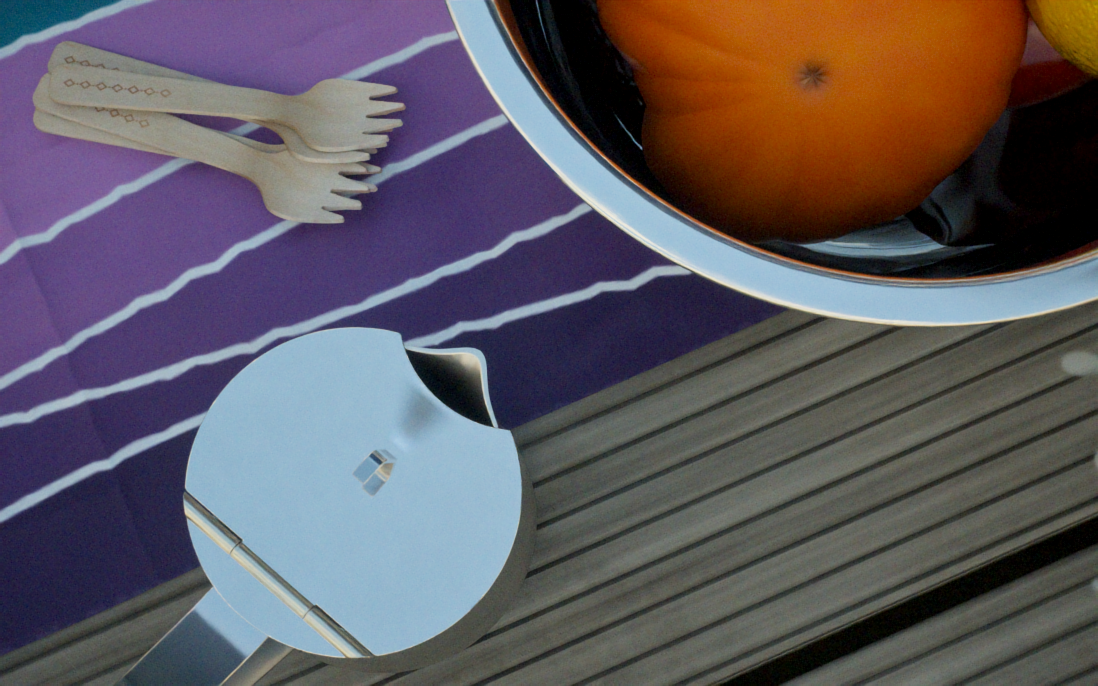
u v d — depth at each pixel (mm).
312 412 532
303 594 525
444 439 531
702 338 635
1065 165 624
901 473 628
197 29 653
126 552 623
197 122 649
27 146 647
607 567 623
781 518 625
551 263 640
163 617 620
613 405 632
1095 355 635
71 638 619
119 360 634
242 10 654
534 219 642
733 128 555
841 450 629
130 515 625
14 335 636
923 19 542
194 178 645
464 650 618
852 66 545
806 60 545
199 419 631
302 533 527
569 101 609
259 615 524
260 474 529
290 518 527
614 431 631
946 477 628
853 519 625
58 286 639
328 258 640
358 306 637
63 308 637
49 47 652
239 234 642
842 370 634
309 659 618
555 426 631
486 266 640
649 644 618
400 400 533
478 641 619
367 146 633
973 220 625
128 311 637
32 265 640
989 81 556
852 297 507
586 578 622
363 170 634
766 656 618
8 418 631
